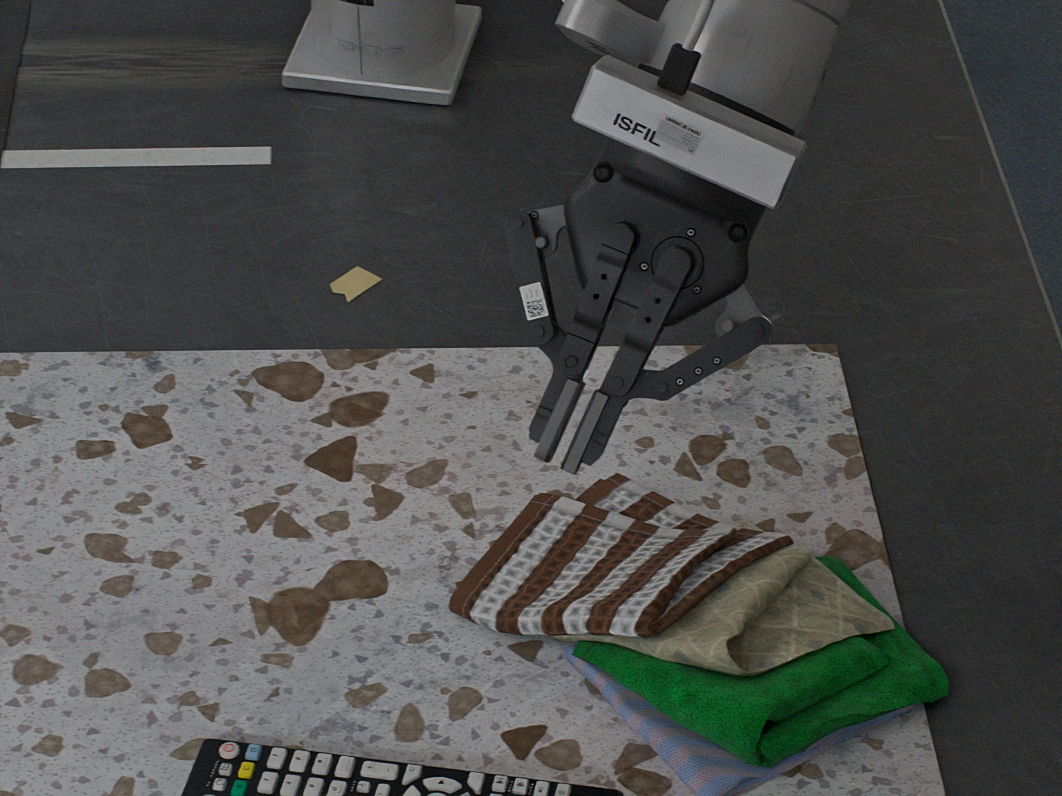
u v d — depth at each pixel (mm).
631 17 1063
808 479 1325
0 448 1324
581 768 1162
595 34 1054
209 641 1218
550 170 1544
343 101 1597
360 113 1587
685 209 1085
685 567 1210
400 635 1225
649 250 1088
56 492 1298
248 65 1627
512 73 1629
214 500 1297
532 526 1276
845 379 1394
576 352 1092
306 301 1434
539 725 1182
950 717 1197
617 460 1332
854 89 1627
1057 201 3048
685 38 1063
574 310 1435
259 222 1492
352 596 1245
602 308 1085
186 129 1567
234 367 1382
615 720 1186
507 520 1293
